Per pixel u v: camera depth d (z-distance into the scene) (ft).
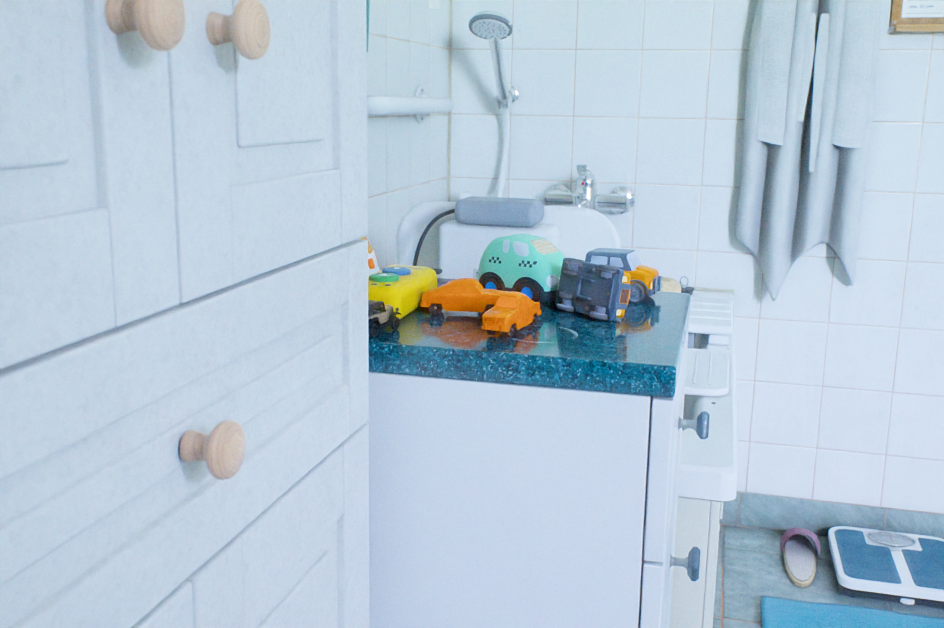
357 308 2.669
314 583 2.530
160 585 1.788
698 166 7.552
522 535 2.917
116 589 1.654
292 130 2.218
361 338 2.715
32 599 1.482
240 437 1.836
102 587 1.615
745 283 7.639
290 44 2.179
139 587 1.722
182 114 1.749
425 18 7.171
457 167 8.015
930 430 7.523
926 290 7.333
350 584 2.765
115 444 1.659
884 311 7.433
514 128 7.839
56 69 1.433
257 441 2.182
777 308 7.618
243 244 2.008
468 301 3.273
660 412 2.746
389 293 3.126
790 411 7.750
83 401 1.531
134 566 1.702
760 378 7.756
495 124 7.870
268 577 2.235
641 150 7.632
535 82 7.727
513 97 7.753
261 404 2.158
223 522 2.006
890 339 7.462
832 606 6.688
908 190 7.228
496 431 2.872
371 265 3.604
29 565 1.451
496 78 7.399
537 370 2.805
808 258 7.490
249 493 2.112
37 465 1.471
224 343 1.958
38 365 1.426
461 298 3.273
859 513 7.751
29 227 1.386
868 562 7.090
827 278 7.485
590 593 2.900
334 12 2.415
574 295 3.332
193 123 1.787
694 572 3.342
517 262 3.469
